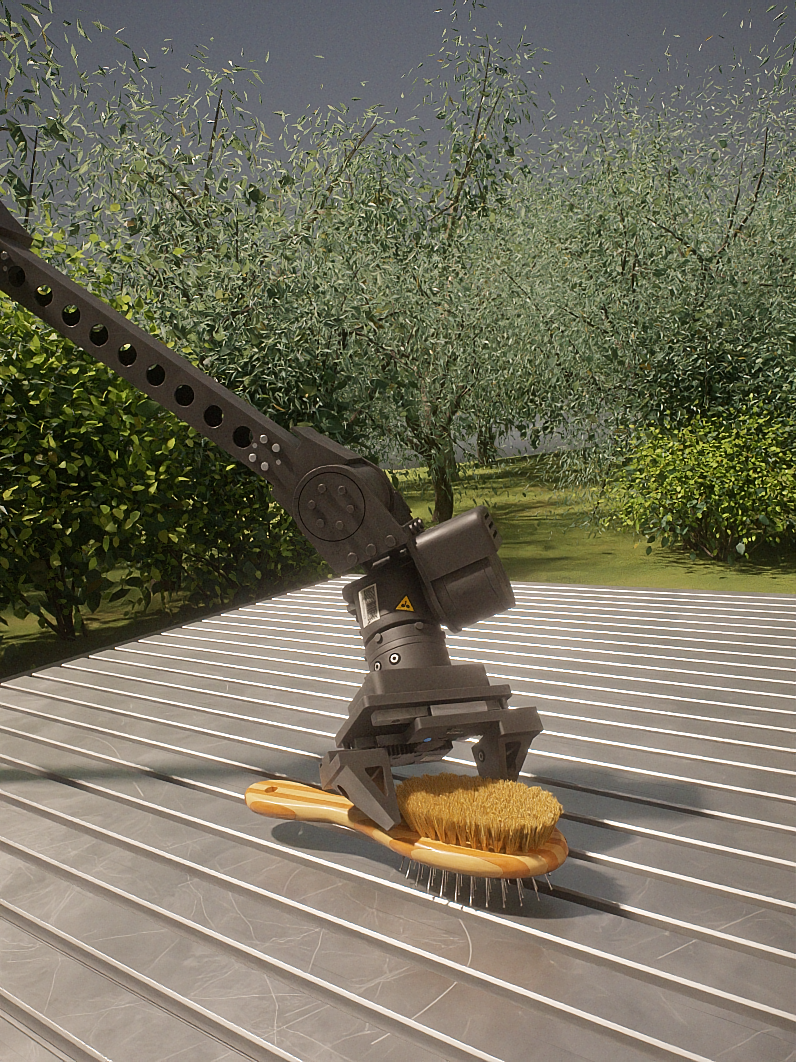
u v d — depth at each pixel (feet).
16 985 1.257
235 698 2.695
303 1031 1.111
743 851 1.490
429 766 1.989
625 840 1.561
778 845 1.501
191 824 1.802
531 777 1.894
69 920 1.428
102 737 2.383
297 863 1.610
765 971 1.162
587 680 2.581
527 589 4.187
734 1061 1.003
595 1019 1.095
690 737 2.070
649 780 1.818
